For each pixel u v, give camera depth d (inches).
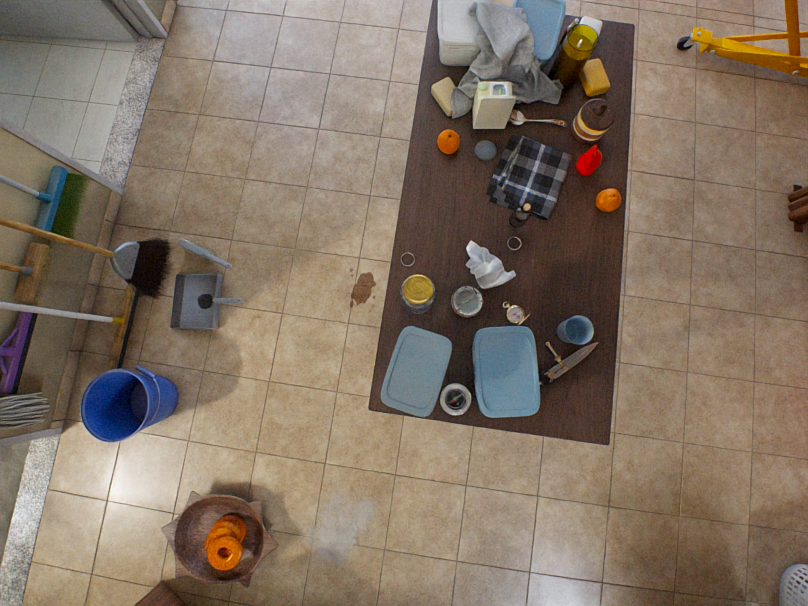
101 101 76.85
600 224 40.44
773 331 68.97
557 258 39.94
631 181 73.46
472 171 41.44
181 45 78.81
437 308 39.30
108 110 76.53
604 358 38.39
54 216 57.83
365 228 72.54
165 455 66.84
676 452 66.08
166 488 66.03
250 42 78.71
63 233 59.72
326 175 74.20
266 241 72.37
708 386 67.66
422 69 43.31
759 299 69.85
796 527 63.99
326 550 64.31
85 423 57.97
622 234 40.26
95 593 63.56
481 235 40.38
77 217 61.22
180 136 75.74
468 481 65.76
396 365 31.24
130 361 69.32
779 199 72.65
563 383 38.08
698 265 70.90
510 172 41.02
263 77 77.47
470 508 65.13
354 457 66.52
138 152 75.35
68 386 67.59
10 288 55.69
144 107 76.69
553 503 65.08
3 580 63.91
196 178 74.40
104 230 70.80
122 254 62.83
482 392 34.10
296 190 73.80
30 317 57.09
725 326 69.20
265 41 78.71
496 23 38.57
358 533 64.69
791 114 75.26
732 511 64.54
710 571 63.17
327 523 64.94
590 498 65.13
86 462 66.77
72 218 61.29
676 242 71.58
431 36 43.93
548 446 66.47
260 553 61.96
